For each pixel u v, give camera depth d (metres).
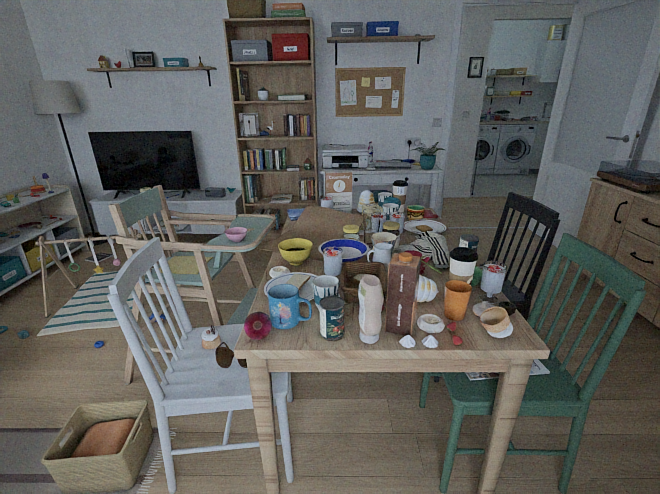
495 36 6.035
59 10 3.121
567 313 2.375
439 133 3.473
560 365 1.281
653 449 1.469
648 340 2.108
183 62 3.137
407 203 3.754
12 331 2.272
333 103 3.382
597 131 2.853
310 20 2.852
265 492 1.330
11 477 1.390
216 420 1.628
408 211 1.829
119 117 3.463
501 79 6.291
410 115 3.413
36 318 2.402
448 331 0.992
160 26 3.156
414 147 3.528
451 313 1.032
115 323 2.318
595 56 2.859
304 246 1.439
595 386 1.105
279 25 3.076
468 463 1.424
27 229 2.954
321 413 1.656
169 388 1.205
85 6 3.106
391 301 0.949
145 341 1.137
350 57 3.228
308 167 3.400
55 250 3.076
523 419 1.612
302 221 1.765
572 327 2.234
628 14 2.543
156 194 1.855
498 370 0.992
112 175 3.459
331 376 1.873
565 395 1.155
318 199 3.643
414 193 3.710
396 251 1.476
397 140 3.505
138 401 1.477
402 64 3.243
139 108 3.427
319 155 3.574
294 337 0.977
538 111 6.477
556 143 3.348
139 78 3.324
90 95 3.389
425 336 0.973
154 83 3.339
